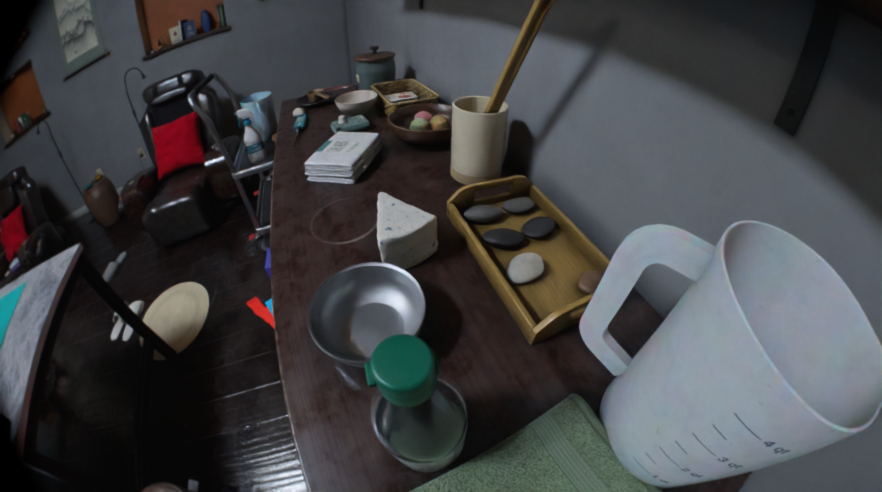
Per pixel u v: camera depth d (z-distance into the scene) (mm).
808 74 153
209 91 1590
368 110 834
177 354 1017
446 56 799
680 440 167
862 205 142
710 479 165
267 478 764
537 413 306
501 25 545
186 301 1223
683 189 339
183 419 824
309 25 2064
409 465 218
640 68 332
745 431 118
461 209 531
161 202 1288
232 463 766
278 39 2008
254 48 1946
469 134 526
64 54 797
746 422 116
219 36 1704
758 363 110
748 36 194
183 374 960
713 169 293
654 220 396
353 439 271
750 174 252
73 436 520
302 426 272
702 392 148
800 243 176
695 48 255
